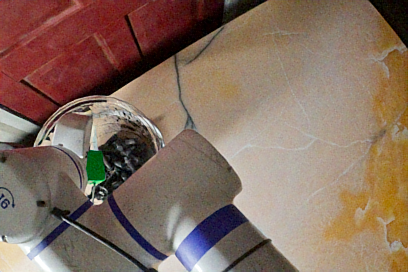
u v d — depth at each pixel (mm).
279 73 1003
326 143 960
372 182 936
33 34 800
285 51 1018
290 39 1026
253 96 988
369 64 1012
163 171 331
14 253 893
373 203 924
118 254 311
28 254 310
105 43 1050
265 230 912
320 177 940
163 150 355
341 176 941
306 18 1042
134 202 323
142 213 317
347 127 970
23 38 794
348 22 1042
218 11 1305
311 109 981
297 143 960
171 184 323
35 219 292
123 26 1022
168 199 320
